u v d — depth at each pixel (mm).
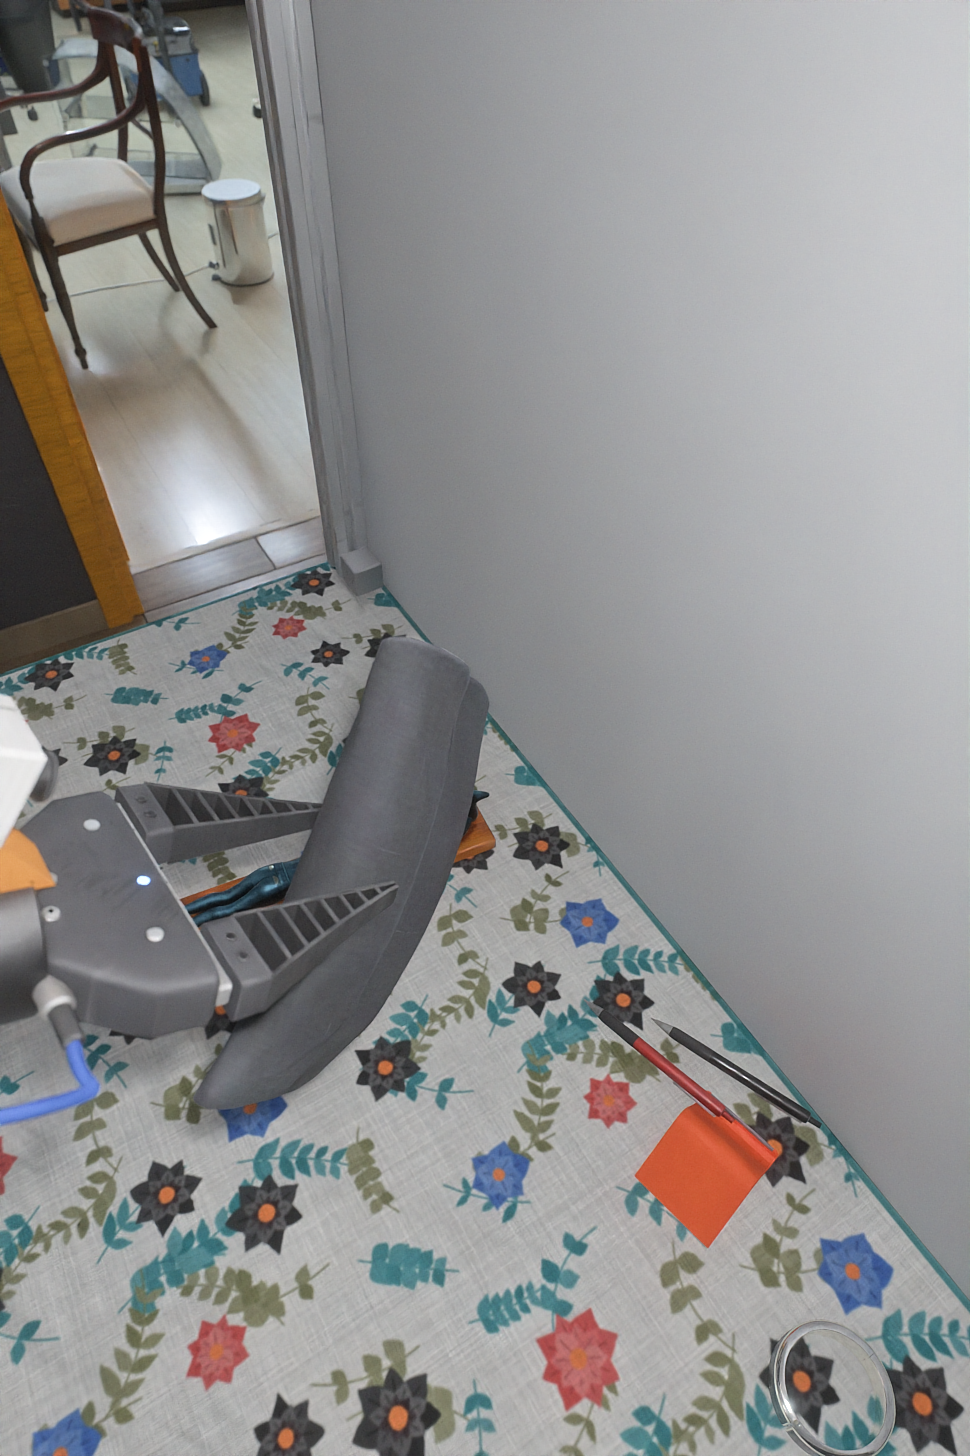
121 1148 667
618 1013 738
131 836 362
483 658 914
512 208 583
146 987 305
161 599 2282
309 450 2744
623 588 641
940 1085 547
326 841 402
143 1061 710
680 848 712
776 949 647
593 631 701
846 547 451
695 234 458
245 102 5163
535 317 608
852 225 381
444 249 676
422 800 415
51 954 304
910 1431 560
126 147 3102
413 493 908
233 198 3291
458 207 638
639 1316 599
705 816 662
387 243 752
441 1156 665
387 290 785
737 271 444
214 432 2809
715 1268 618
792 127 388
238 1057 402
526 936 784
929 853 481
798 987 641
